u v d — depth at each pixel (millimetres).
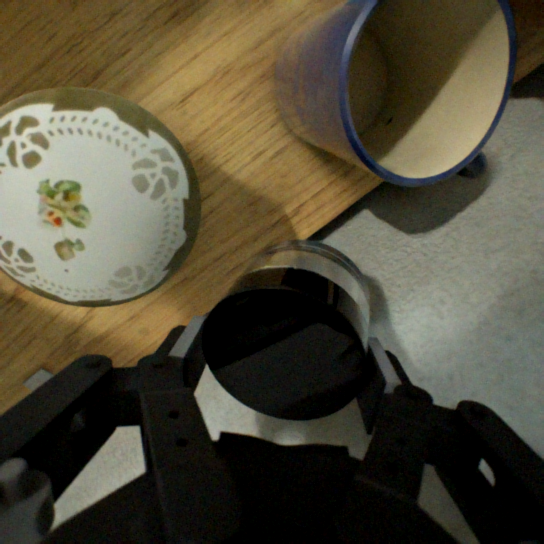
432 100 169
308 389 122
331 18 128
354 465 72
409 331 171
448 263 184
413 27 156
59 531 51
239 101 193
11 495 59
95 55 164
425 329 166
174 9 163
